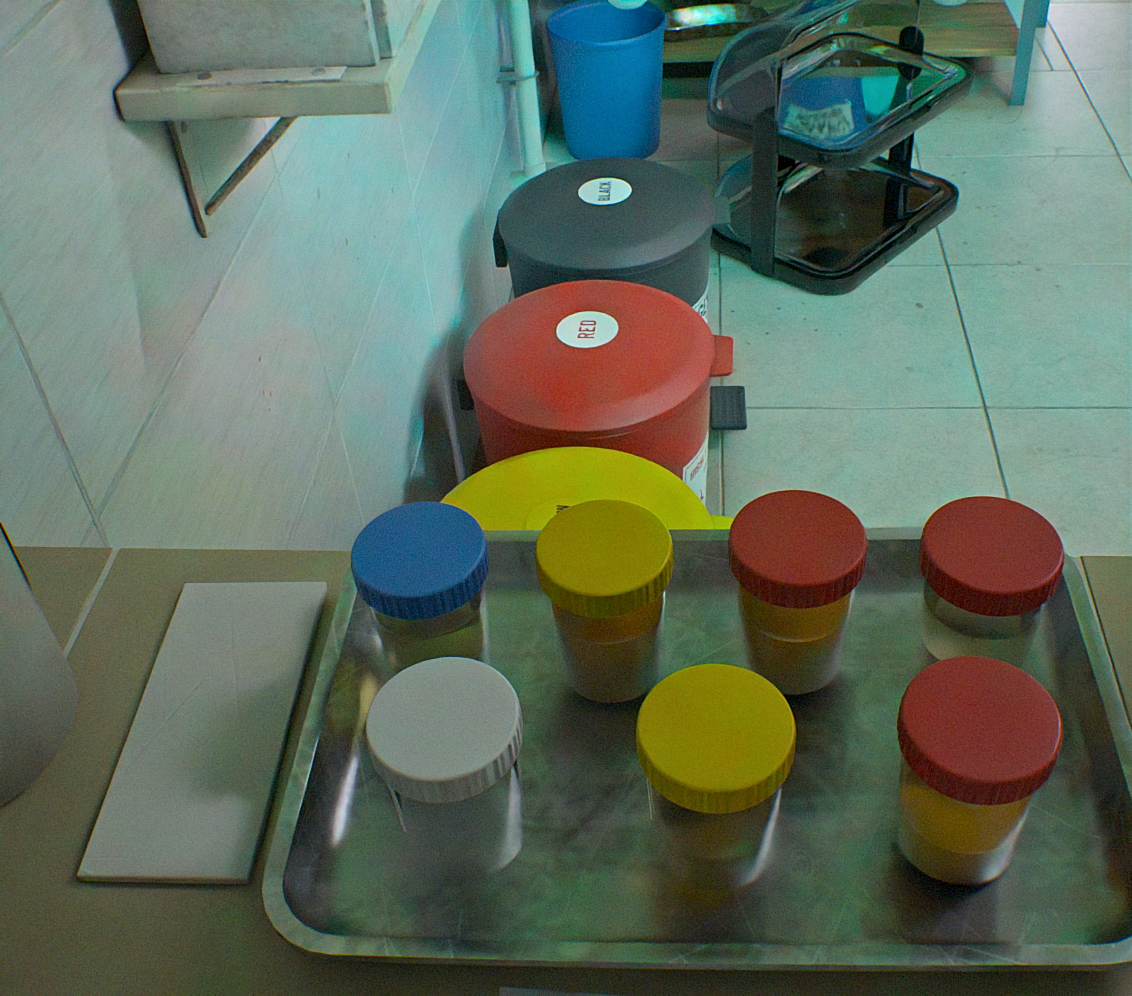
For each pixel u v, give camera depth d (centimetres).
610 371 138.4
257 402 99.4
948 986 37.3
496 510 122.3
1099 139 256.5
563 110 257.0
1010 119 265.2
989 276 220.5
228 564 53.0
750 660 45.5
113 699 47.7
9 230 63.6
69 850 42.7
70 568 53.3
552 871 40.9
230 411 93.8
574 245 160.2
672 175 172.3
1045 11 297.6
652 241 160.2
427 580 42.3
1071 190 241.4
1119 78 277.7
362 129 129.3
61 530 68.9
